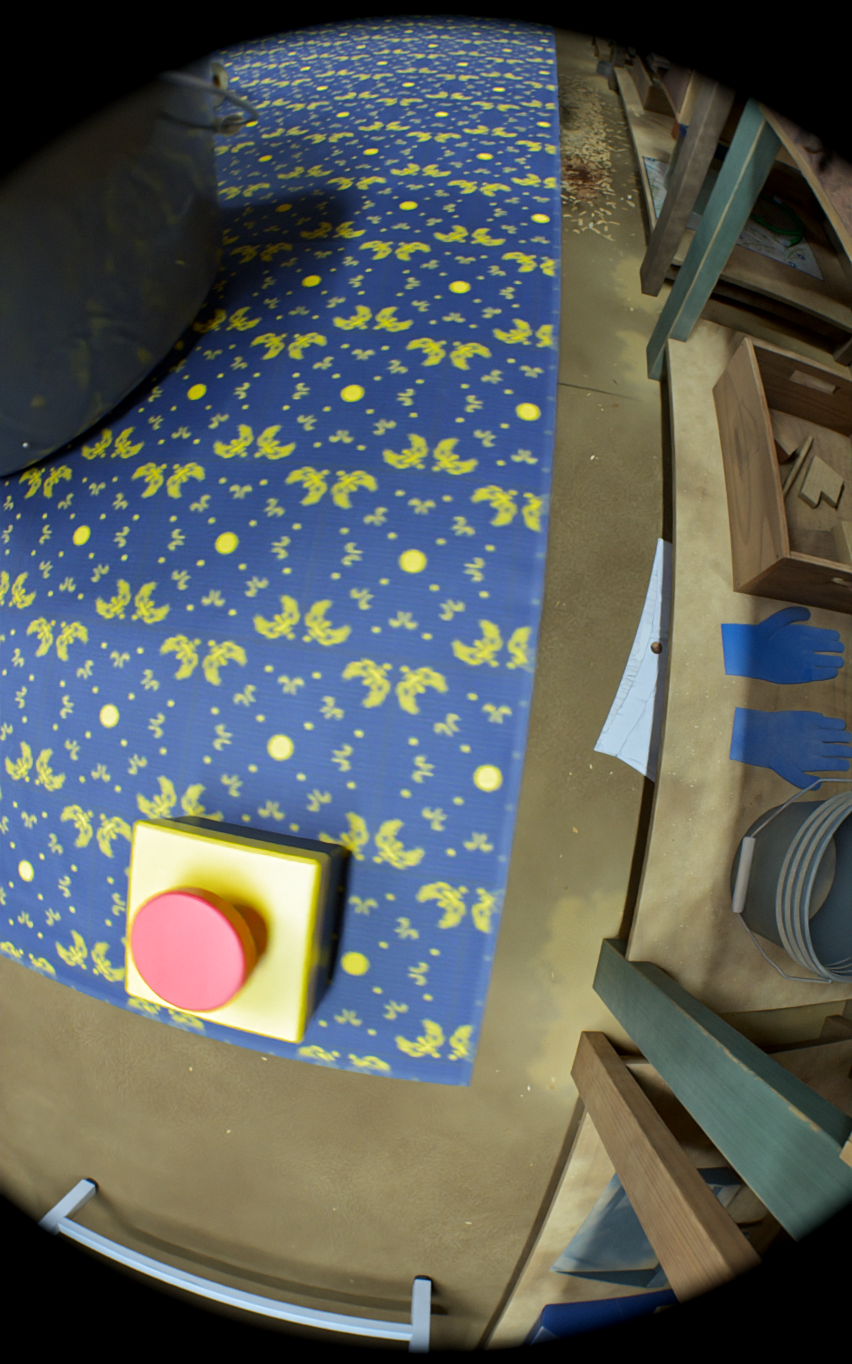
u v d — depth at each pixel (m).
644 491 1.009
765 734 0.797
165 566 0.262
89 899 0.239
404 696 0.251
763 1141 0.305
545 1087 0.853
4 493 0.272
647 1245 0.652
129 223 0.163
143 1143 0.826
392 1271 0.772
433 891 0.239
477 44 0.367
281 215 0.301
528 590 0.258
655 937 0.761
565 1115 0.841
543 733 0.947
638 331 1.070
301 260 0.292
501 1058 0.864
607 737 0.937
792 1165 0.254
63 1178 0.794
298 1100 0.853
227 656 0.255
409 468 0.267
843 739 0.793
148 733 0.250
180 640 0.256
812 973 0.740
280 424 0.272
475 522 0.263
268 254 0.294
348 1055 0.228
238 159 0.319
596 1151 0.703
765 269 0.955
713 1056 0.442
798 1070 0.710
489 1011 0.879
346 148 0.316
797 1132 0.271
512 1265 0.772
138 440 0.274
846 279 0.982
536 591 0.258
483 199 0.301
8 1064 0.845
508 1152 0.830
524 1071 0.859
